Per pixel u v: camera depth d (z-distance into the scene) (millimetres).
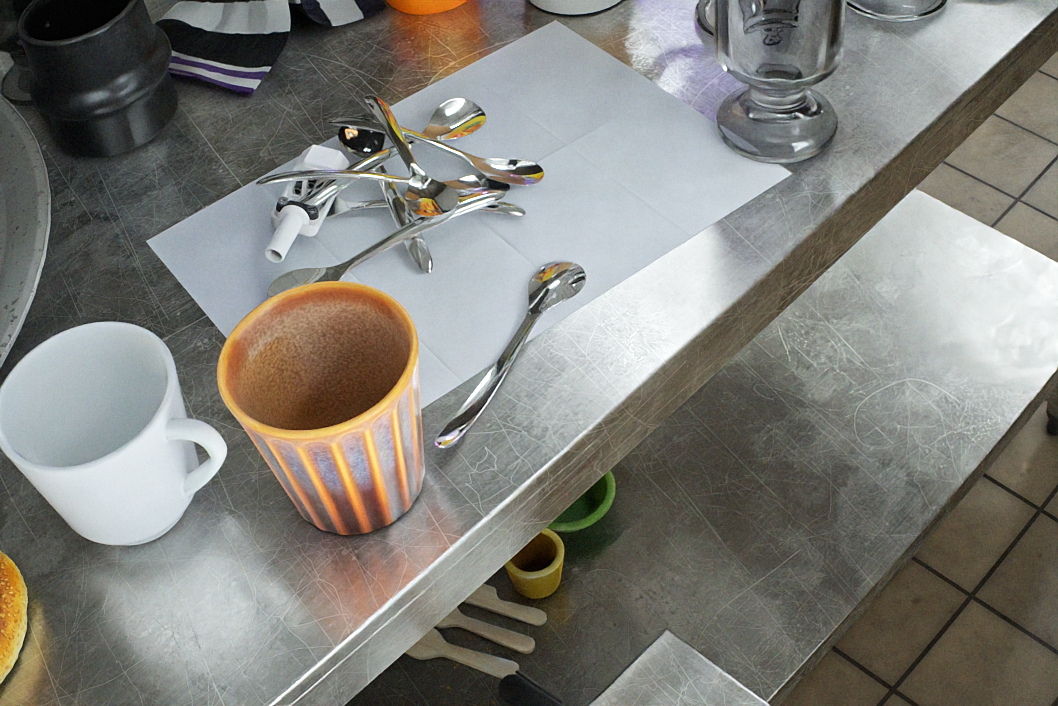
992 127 2047
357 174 725
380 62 838
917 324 1461
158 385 593
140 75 773
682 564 1286
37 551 604
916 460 1337
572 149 758
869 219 739
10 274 706
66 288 726
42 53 746
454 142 773
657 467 1369
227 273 719
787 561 1274
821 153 734
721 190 721
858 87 772
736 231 699
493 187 740
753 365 1447
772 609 1240
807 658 1201
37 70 762
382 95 813
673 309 666
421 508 599
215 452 547
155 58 783
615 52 818
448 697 1214
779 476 1344
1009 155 1999
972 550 1534
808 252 700
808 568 1266
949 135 770
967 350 1427
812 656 1205
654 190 727
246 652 557
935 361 1422
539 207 727
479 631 1250
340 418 622
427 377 652
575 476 631
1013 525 1550
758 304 686
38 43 742
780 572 1267
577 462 626
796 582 1257
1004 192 1943
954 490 1306
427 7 865
